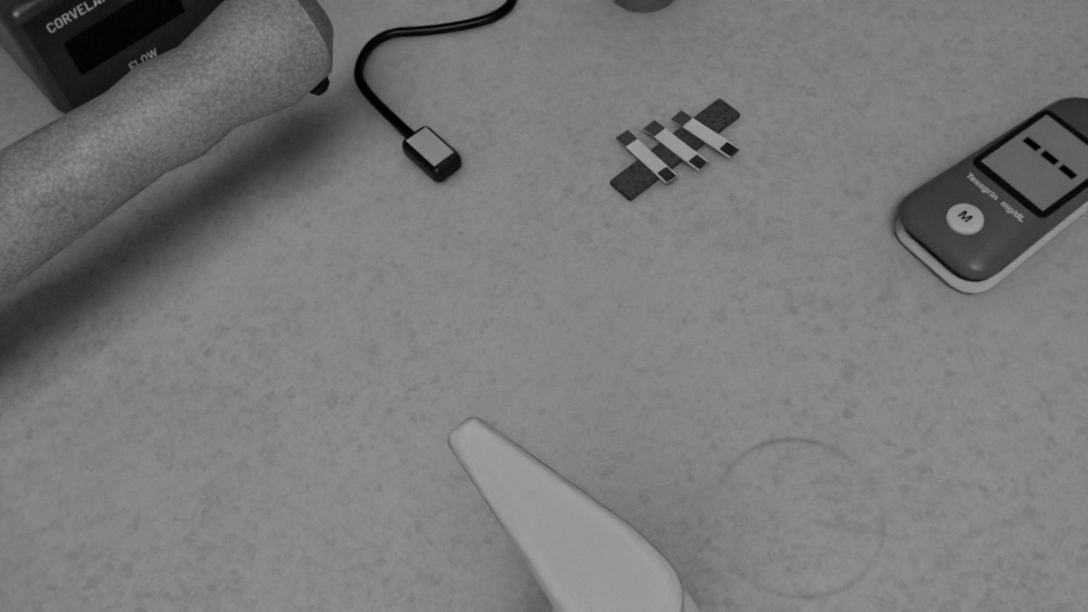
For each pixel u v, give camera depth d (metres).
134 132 0.364
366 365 0.443
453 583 0.397
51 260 0.481
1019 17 0.505
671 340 0.438
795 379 0.425
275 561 0.406
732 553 0.394
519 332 0.445
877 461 0.407
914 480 0.402
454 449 0.262
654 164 0.476
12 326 0.466
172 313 0.463
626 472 0.412
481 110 0.503
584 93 0.503
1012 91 0.485
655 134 0.484
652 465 0.413
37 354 0.458
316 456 0.426
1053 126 0.452
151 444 0.434
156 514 0.419
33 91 0.531
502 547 0.402
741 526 0.399
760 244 0.456
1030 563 0.384
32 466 0.433
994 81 0.488
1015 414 0.411
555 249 0.463
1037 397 0.414
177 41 0.522
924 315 0.434
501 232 0.470
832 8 0.516
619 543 0.242
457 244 0.468
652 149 0.481
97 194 0.363
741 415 0.420
